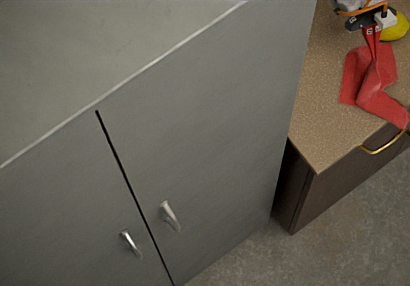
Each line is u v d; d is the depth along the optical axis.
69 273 1.519
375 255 2.620
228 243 2.402
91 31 0.956
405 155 2.728
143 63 0.941
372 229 2.648
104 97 0.931
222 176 1.667
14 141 0.912
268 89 1.371
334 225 2.654
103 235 1.454
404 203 2.674
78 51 0.947
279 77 1.355
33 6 0.968
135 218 1.500
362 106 1.853
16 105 0.927
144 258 1.831
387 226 2.650
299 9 1.146
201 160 1.465
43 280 1.443
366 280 2.594
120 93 0.951
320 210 2.492
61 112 0.923
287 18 1.145
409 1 1.957
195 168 1.483
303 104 1.874
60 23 0.960
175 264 2.134
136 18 0.960
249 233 2.501
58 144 0.988
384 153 2.373
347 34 1.930
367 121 1.858
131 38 0.952
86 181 1.163
